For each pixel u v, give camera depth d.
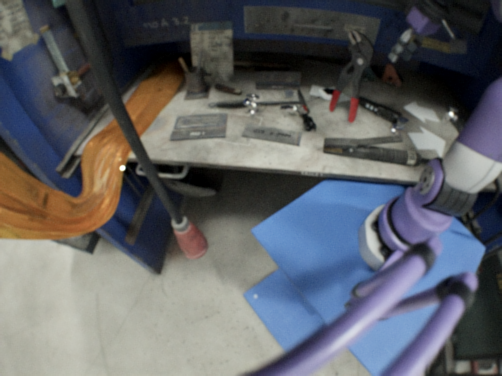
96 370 0.831
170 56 0.966
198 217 1.457
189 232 0.510
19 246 1.247
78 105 0.573
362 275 0.396
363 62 0.478
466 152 0.201
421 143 0.566
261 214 1.468
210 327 1.039
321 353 0.092
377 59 1.074
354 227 0.462
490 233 0.550
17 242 1.266
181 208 1.492
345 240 0.444
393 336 0.318
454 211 0.251
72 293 1.090
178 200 1.442
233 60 0.786
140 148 0.310
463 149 0.205
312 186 1.601
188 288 1.169
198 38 0.681
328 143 0.516
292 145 0.558
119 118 0.261
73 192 0.587
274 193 1.569
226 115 0.624
